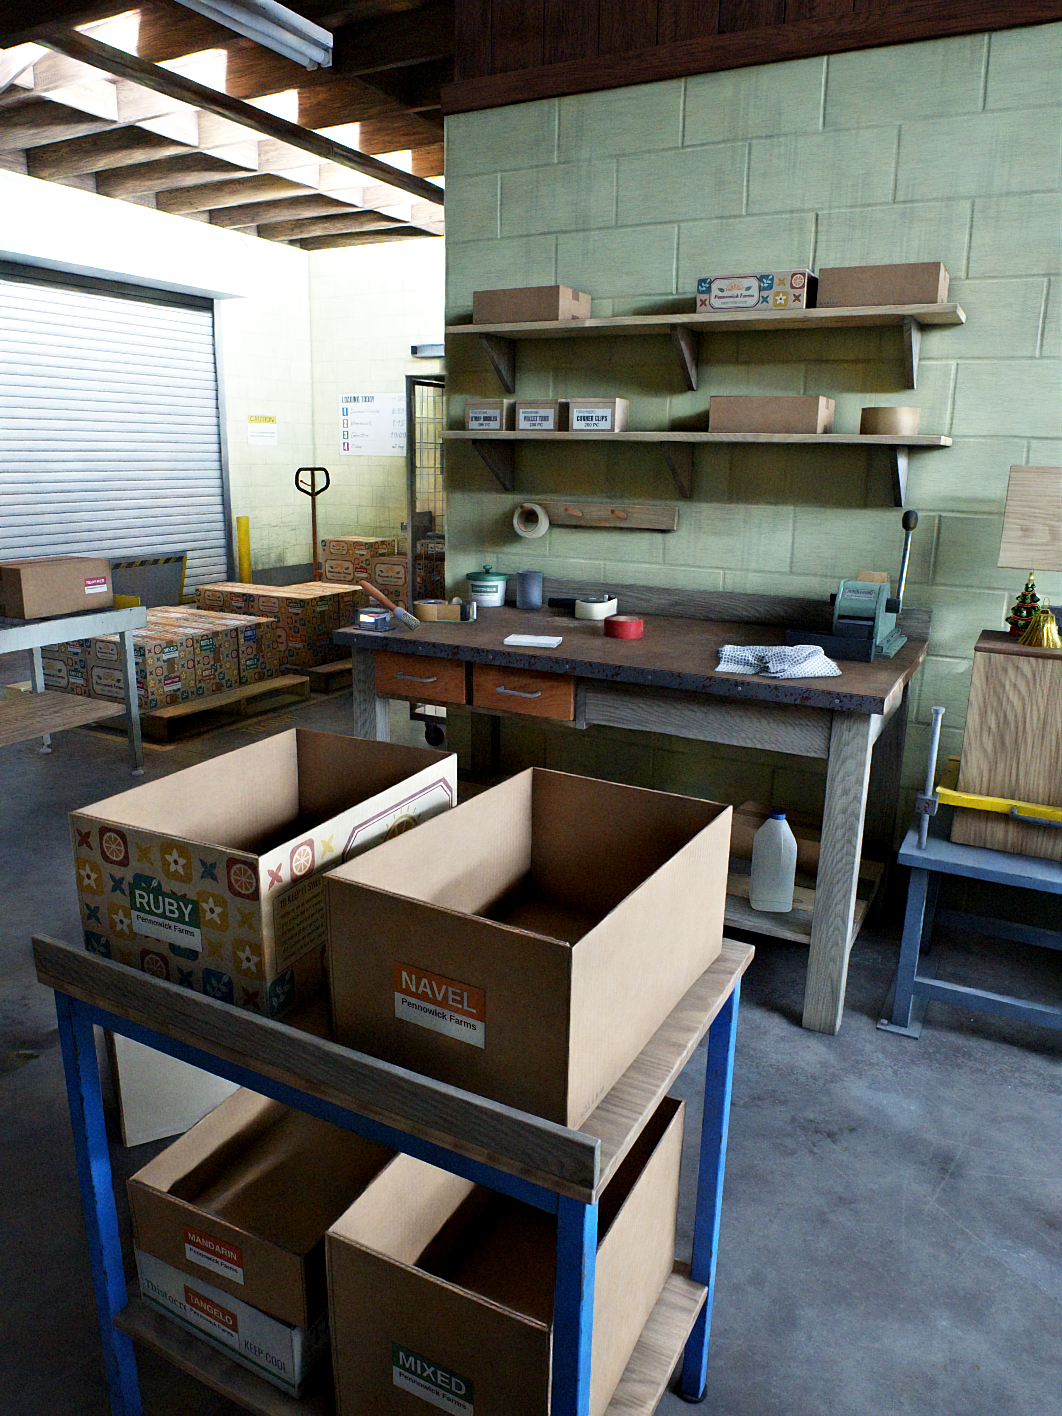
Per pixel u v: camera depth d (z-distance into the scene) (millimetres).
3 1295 1572
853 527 2821
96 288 7604
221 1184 1379
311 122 5916
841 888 2267
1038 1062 2254
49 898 2996
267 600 5731
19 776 4103
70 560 4026
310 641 5684
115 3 3759
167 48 4828
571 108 2945
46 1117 2007
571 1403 918
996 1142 1983
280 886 1055
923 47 2480
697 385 2946
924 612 2746
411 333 9289
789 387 2821
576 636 2733
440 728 4618
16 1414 1371
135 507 8166
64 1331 1510
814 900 2308
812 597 2919
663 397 3003
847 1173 1894
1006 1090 2151
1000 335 2541
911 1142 1983
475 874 1230
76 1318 1535
